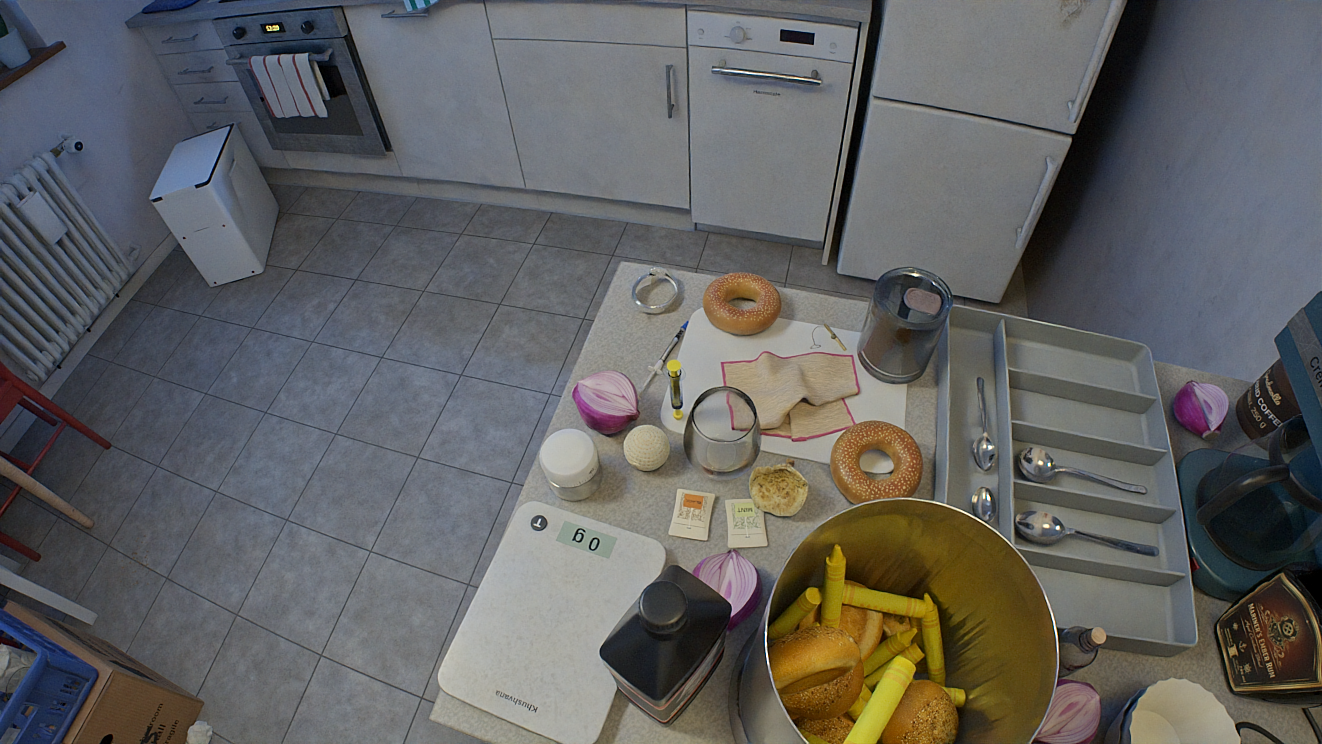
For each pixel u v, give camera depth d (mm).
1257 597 496
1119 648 550
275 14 1859
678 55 1719
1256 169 859
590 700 567
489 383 1953
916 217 1819
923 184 1726
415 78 2005
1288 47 791
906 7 1362
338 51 1932
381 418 1897
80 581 1585
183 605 1545
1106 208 1466
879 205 1828
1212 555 566
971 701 478
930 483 696
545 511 688
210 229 2119
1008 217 1714
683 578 472
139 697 1181
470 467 1780
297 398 1963
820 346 816
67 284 1949
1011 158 1572
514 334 2065
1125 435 705
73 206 1961
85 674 1065
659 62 1752
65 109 1883
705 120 1851
